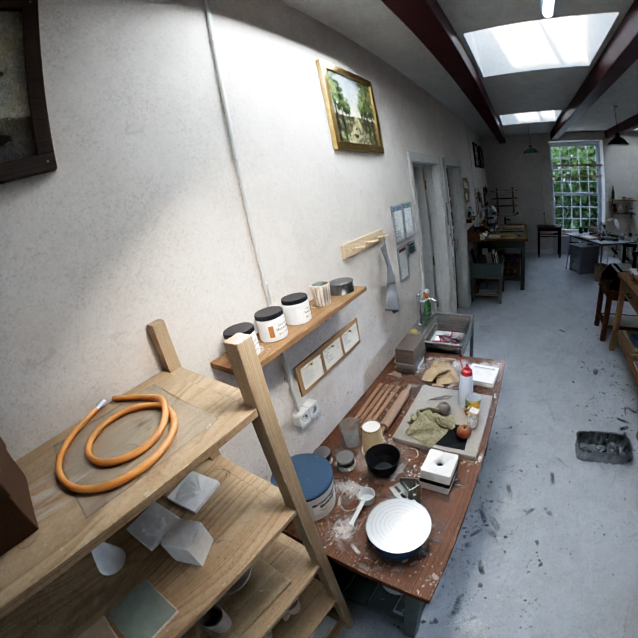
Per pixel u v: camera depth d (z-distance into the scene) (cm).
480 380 160.6
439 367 181.5
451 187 394.2
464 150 421.9
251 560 58.2
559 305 389.1
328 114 133.3
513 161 605.3
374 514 94.5
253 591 74.6
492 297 467.4
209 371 95.4
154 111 70.6
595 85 168.8
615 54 111.7
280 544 91.9
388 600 112.2
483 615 103.3
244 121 96.5
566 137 507.7
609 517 121.0
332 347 148.8
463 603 112.8
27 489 39.6
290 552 88.5
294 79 113.7
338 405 159.8
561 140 517.6
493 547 136.8
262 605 70.0
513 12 107.4
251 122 99.1
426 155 254.5
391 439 141.2
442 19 110.5
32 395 53.5
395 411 153.4
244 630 62.9
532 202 618.1
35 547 29.1
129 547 61.6
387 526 89.0
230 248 98.6
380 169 182.0
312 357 136.8
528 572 115.3
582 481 151.6
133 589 50.3
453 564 135.3
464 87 208.6
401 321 221.7
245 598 72.4
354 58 151.3
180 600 48.6
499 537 141.2
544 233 628.6
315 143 129.0
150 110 69.6
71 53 48.3
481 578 122.3
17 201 47.7
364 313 174.8
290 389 126.2
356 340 166.3
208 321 94.1
